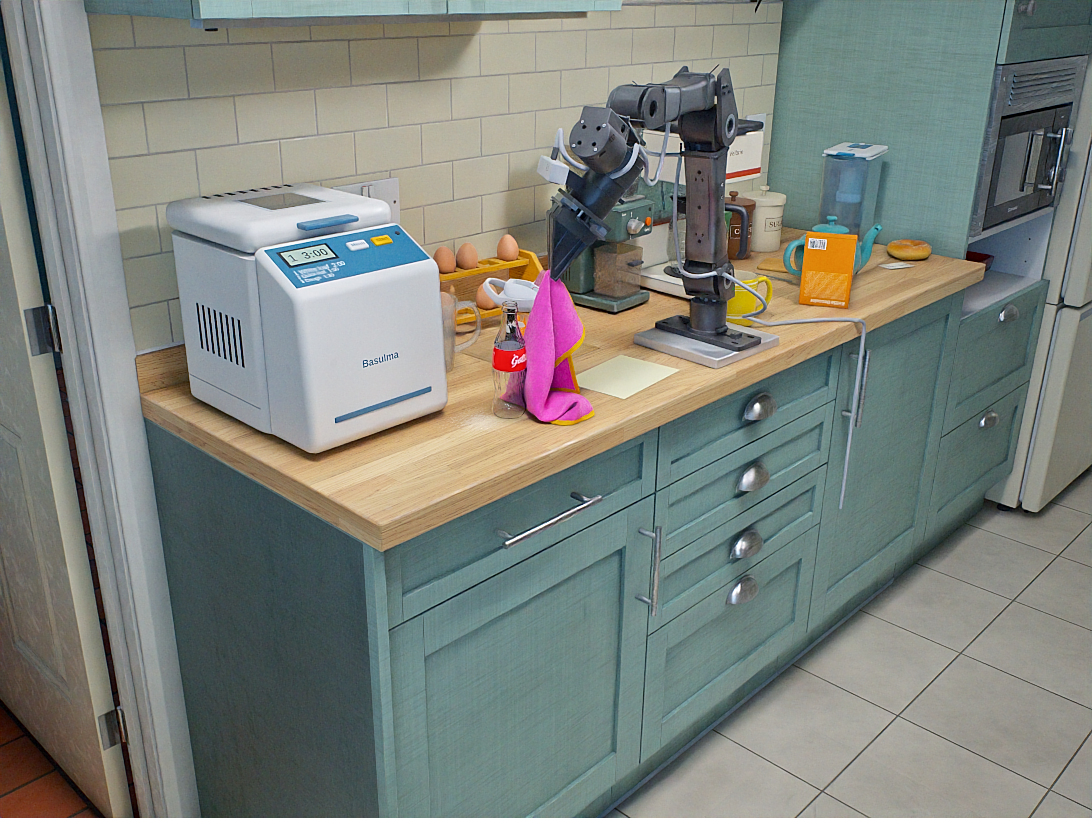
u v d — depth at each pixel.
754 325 2.011
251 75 1.652
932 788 2.146
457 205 2.038
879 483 2.478
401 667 1.422
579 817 2.000
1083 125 2.797
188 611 1.754
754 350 1.849
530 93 2.099
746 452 1.955
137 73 1.522
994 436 2.997
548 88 2.131
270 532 1.474
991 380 2.851
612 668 1.832
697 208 1.758
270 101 1.688
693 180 1.738
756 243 2.541
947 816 2.074
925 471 2.653
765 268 2.387
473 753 1.605
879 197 2.612
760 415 1.909
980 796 2.126
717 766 2.198
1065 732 2.310
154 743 1.872
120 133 1.527
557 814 1.815
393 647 1.399
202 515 1.615
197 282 1.506
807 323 2.026
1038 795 2.130
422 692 1.467
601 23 2.192
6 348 1.708
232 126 1.652
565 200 1.491
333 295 1.379
